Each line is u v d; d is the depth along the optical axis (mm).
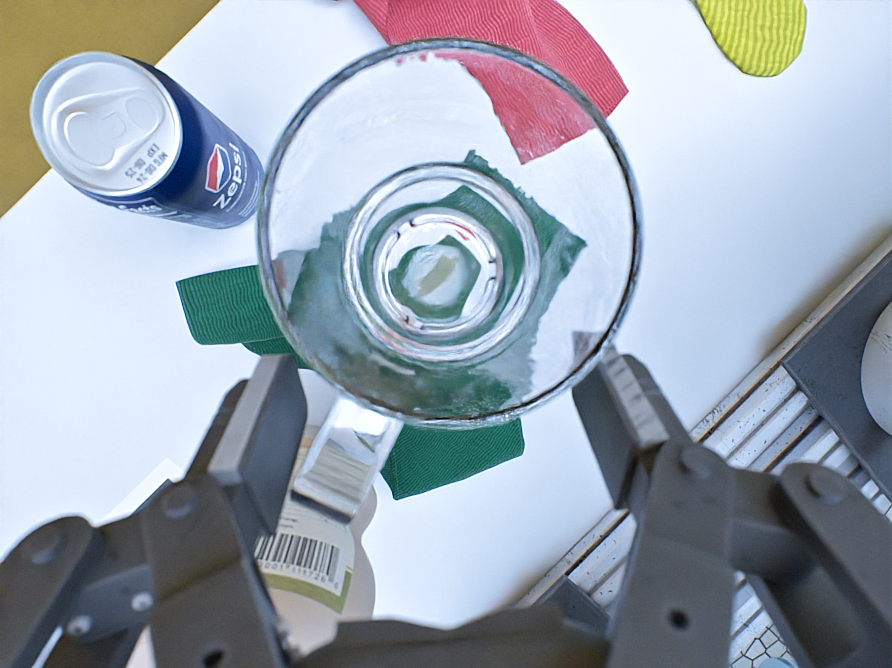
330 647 61
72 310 292
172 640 56
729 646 53
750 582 86
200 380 310
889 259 331
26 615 64
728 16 320
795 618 78
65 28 441
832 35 338
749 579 86
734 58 326
